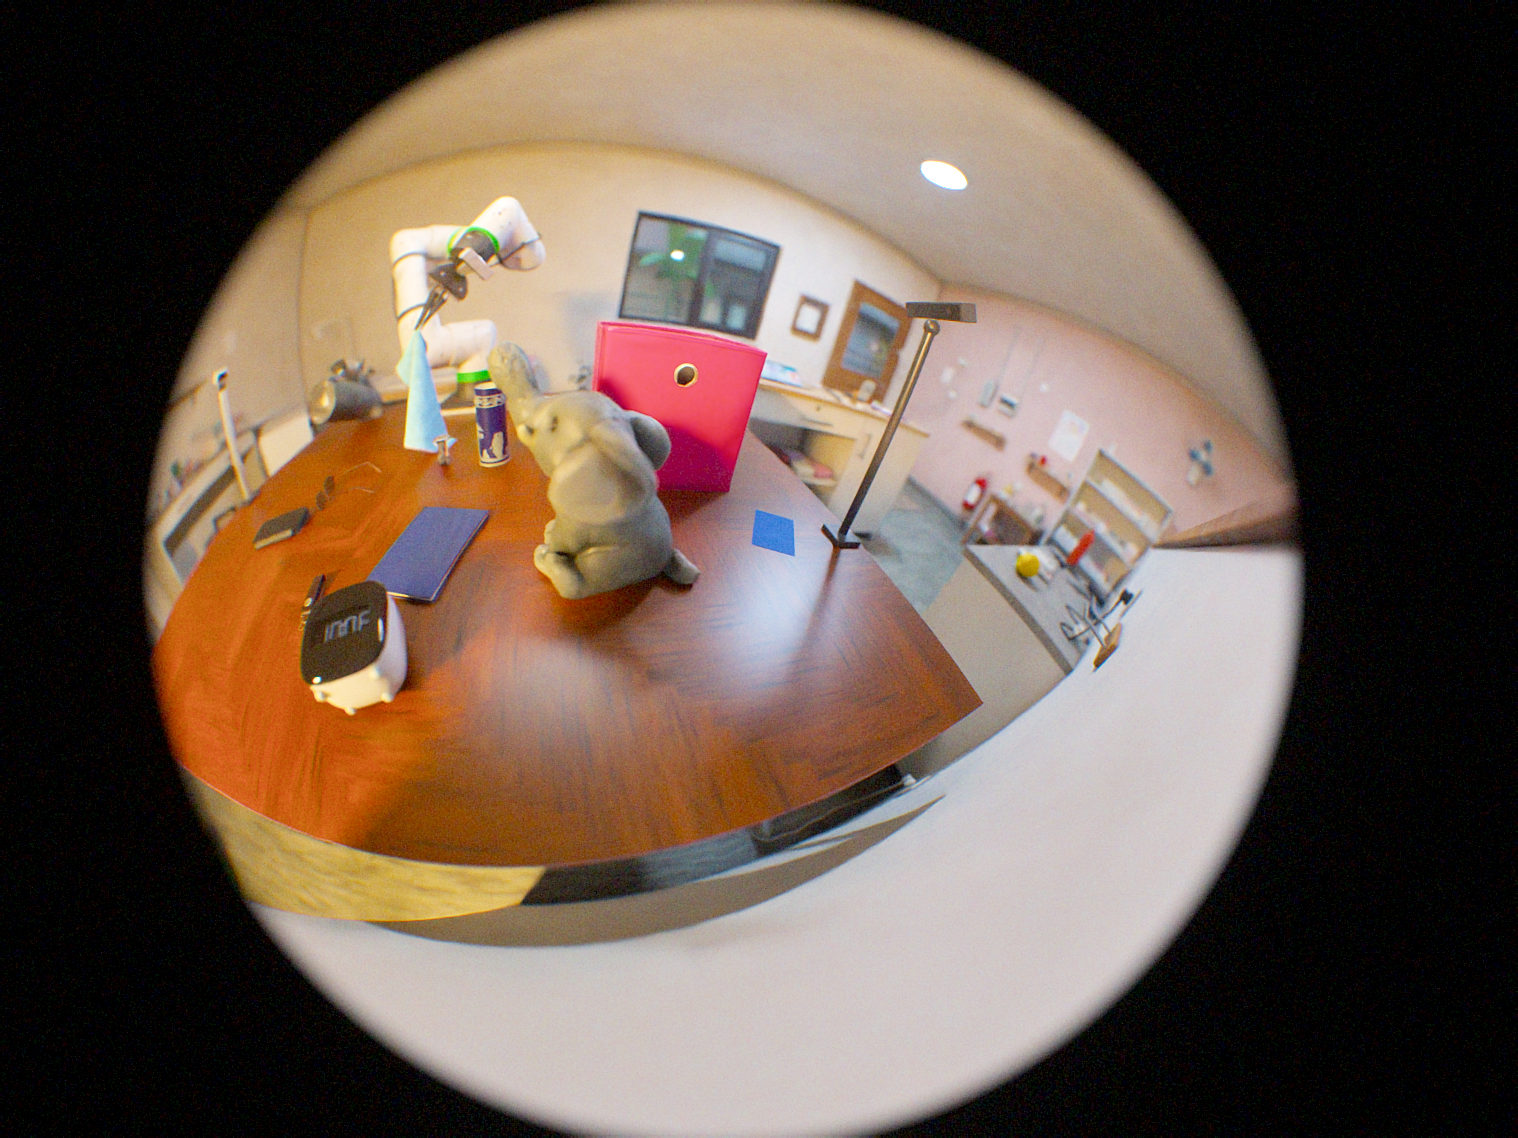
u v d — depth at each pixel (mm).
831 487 1966
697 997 75
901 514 2979
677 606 406
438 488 470
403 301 435
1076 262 747
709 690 329
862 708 348
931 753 875
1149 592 289
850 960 77
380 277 1103
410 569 319
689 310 2583
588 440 285
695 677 337
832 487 1957
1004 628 682
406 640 263
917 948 63
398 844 127
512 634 316
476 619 315
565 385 2628
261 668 131
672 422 520
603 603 381
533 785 215
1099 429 1585
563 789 221
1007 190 593
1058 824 80
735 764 275
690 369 700
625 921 281
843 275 2527
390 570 306
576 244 1766
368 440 556
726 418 544
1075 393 1717
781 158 1261
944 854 153
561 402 276
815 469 1879
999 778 247
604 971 114
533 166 1067
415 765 183
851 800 956
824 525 629
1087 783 89
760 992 71
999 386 2485
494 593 348
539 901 533
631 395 462
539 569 377
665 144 1193
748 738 298
